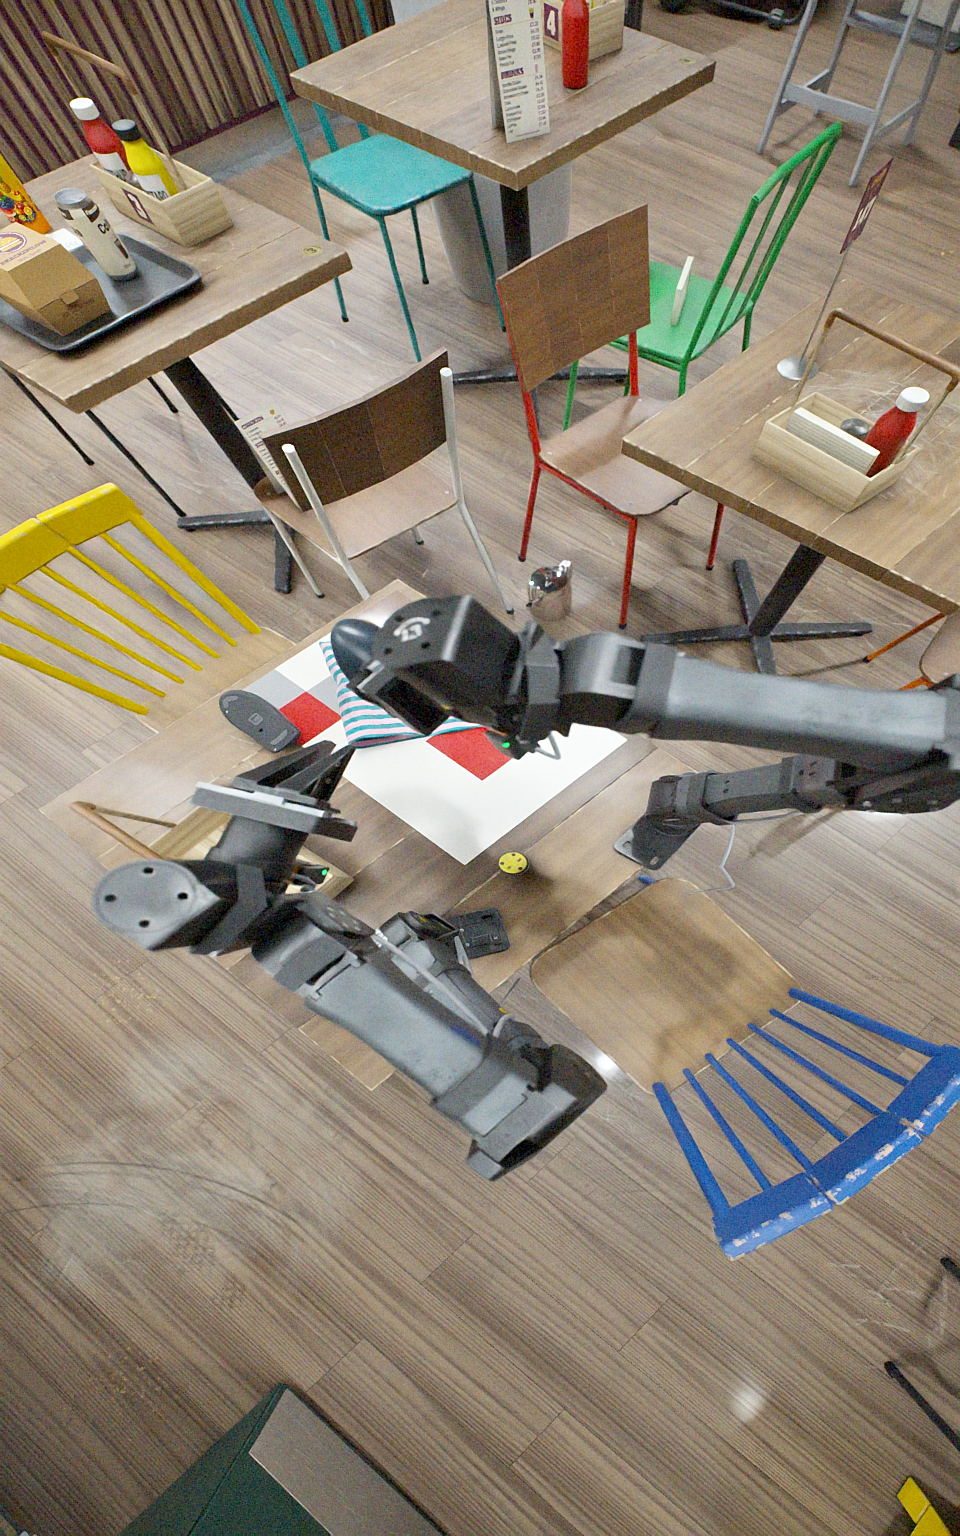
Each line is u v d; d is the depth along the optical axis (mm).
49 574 870
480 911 700
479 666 304
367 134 1615
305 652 812
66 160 1975
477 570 1736
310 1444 1089
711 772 564
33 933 1428
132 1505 1118
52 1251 1237
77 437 1880
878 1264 1233
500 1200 1265
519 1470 1134
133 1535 1042
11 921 1436
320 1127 1306
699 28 2554
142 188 1007
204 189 1006
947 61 2486
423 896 716
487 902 714
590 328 1136
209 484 1827
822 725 319
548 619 1663
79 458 1856
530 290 1007
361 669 400
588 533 1775
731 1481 1130
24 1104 1318
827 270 2112
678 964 980
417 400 959
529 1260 1234
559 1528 1109
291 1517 973
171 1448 1143
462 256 1909
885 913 1445
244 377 1957
